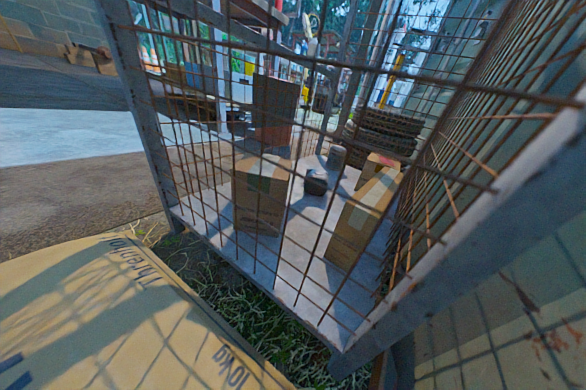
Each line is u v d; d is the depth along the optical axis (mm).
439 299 148
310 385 306
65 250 302
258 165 380
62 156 697
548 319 162
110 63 2548
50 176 591
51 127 877
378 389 287
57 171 618
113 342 220
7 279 250
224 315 366
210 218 452
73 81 1782
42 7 2700
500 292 206
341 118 1776
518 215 101
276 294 326
